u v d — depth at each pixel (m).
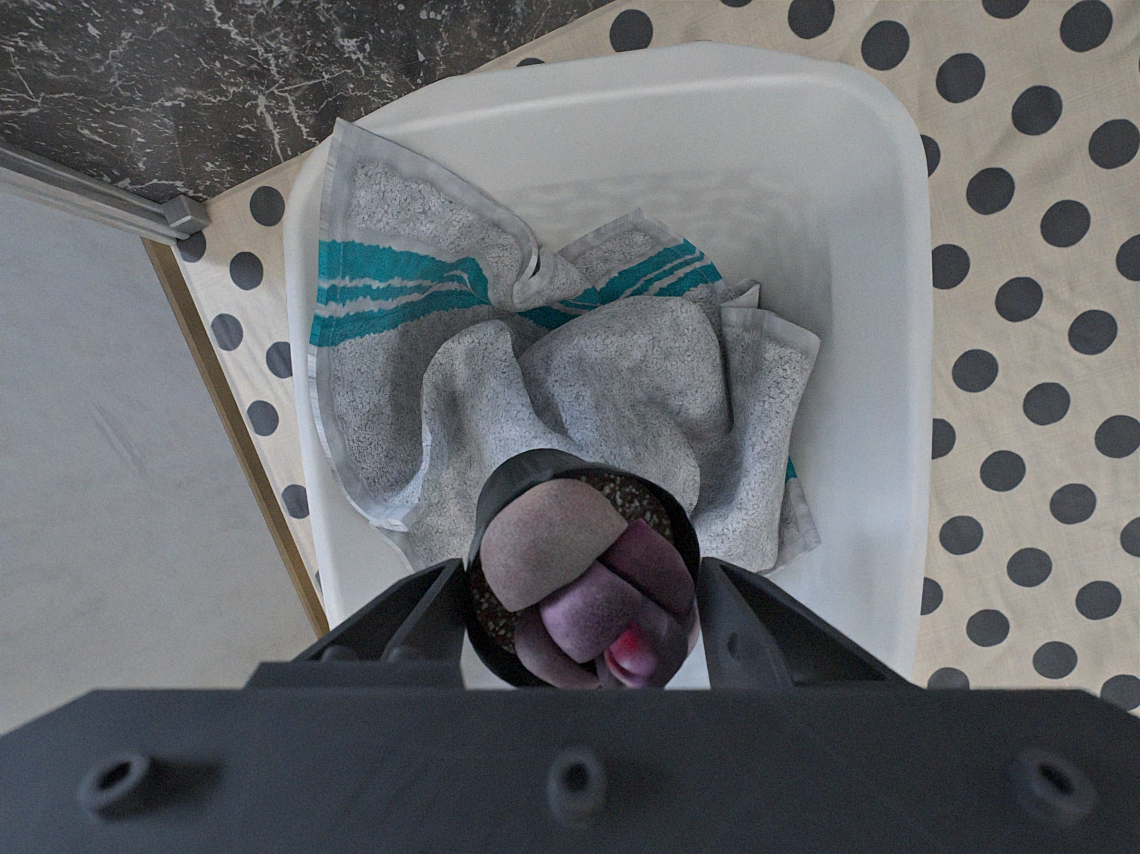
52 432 0.773
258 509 1.110
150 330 1.004
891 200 0.182
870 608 0.211
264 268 0.354
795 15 0.295
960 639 0.333
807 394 0.250
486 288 0.291
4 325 0.761
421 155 0.198
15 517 0.693
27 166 0.265
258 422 0.371
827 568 0.238
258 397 0.368
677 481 0.273
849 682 0.079
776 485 0.244
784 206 0.234
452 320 0.307
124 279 0.988
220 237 0.355
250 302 0.359
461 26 0.284
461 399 0.261
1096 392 0.303
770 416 0.226
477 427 0.246
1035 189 0.293
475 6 0.274
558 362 0.243
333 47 0.268
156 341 1.009
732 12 0.298
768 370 0.226
